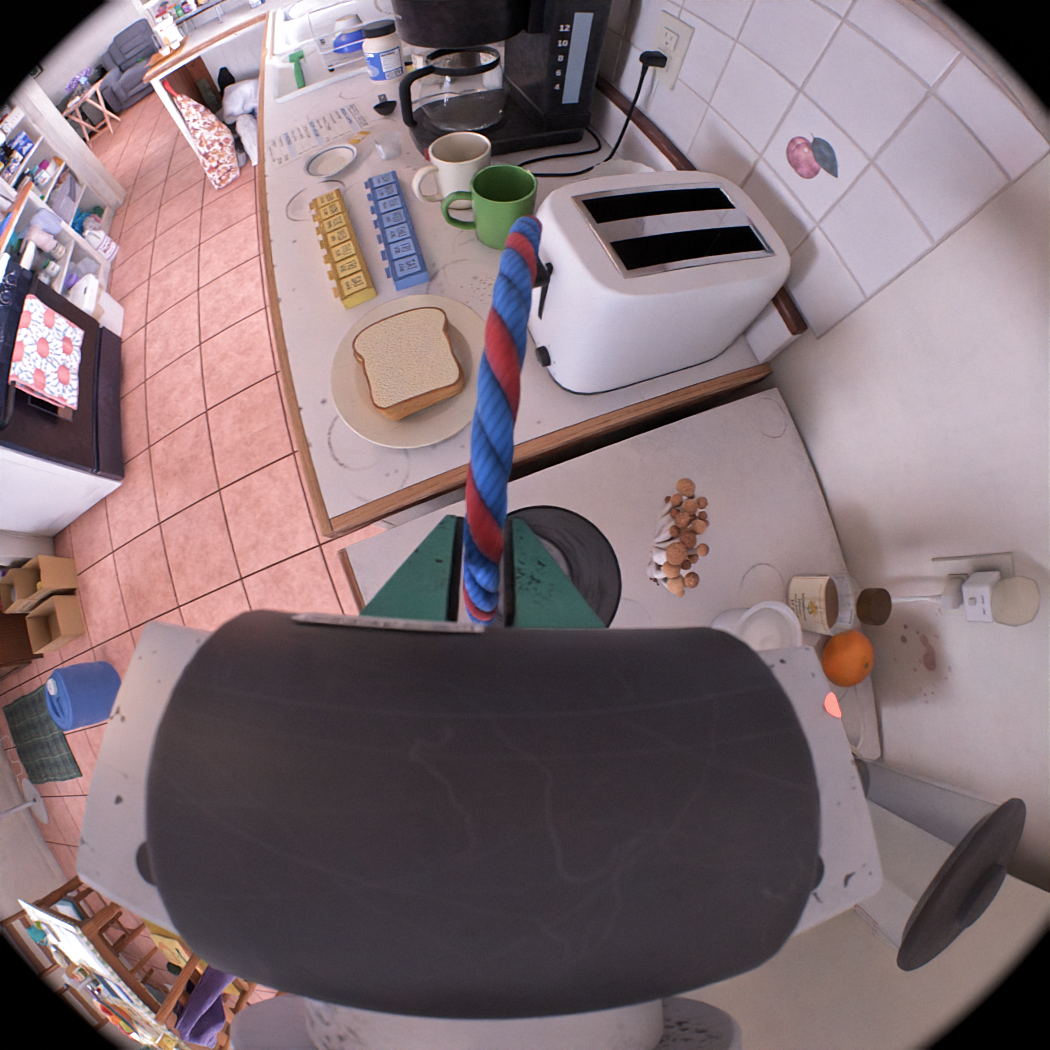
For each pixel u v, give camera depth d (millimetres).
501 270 98
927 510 339
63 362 893
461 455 482
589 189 322
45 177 749
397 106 554
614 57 411
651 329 355
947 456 293
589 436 510
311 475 471
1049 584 185
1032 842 139
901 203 214
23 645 1084
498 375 91
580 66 378
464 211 522
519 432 488
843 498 477
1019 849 156
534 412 491
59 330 859
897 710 436
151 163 1562
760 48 218
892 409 349
